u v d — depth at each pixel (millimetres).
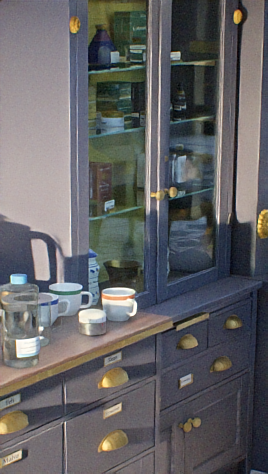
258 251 4220
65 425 3057
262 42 3996
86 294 3307
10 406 2861
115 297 3234
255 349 4295
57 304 3209
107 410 3197
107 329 3194
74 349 3023
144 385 3327
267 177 4180
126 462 3320
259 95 4048
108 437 3215
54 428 3020
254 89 4051
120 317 3258
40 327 3045
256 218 4168
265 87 4060
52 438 3020
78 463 3132
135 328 3205
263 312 4243
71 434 3084
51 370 2911
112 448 3207
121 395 3246
